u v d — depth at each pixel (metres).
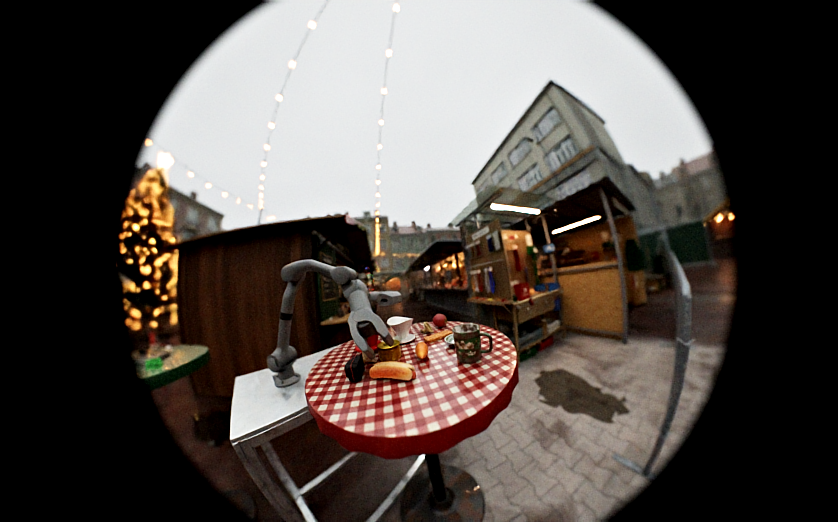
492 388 0.256
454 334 0.393
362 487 0.510
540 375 1.379
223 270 1.217
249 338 1.242
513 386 0.285
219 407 0.798
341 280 0.477
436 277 9.833
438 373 0.344
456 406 0.226
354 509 0.368
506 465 0.585
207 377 0.926
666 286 2.180
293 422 0.279
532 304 1.731
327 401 0.247
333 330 1.708
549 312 2.513
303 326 1.478
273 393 0.351
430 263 6.929
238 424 0.189
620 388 0.757
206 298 1.090
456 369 0.350
